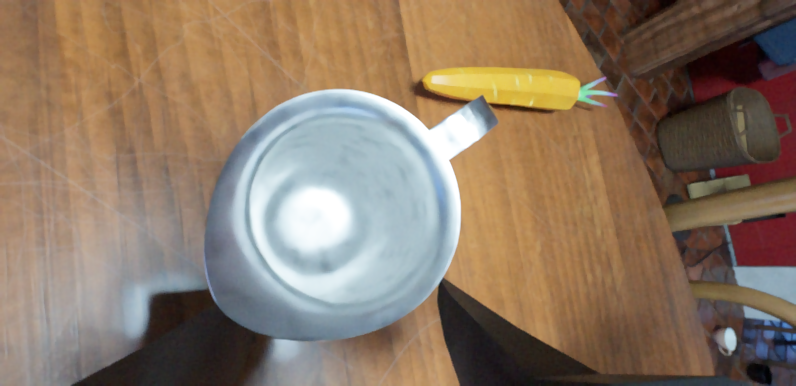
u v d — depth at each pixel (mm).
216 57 169
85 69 144
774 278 1875
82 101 142
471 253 222
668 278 323
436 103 229
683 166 1783
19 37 136
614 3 1884
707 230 1958
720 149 1599
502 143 251
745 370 1887
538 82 236
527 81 231
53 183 134
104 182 141
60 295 130
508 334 88
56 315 128
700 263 1850
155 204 148
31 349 124
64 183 135
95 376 65
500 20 273
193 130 159
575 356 250
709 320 1795
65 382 126
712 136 1613
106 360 133
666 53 1685
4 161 129
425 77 202
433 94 229
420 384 191
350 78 202
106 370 67
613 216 299
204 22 170
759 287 1931
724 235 2044
